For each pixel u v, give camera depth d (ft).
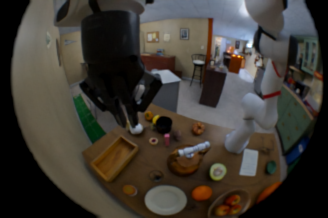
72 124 1.849
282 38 0.317
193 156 0.984
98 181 0.518
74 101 5.330
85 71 9.465
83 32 0.174
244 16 4.168
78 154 0.797
